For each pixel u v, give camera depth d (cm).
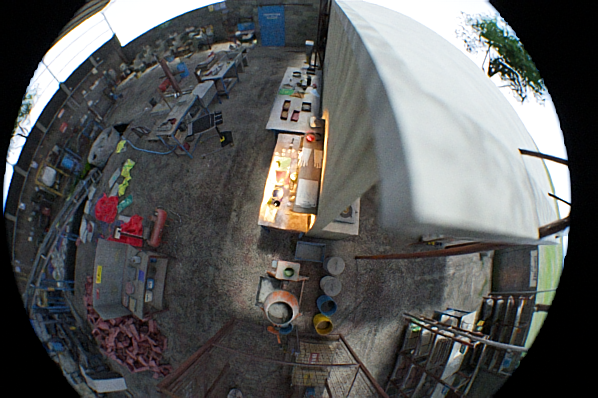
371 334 220.5
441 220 18.6
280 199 217.9
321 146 181.8
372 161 56.0
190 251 277.7
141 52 576.9
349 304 243.9
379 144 34.7
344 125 83.3
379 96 33.9
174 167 339.5
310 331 230.3
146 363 156.4
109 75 517.9
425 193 19.9
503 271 176.6
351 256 271.8
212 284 258.6
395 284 249.6
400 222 23.5
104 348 113.2
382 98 32.2
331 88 157.2
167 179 329.7
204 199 311.2
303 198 161.5
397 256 147.5
